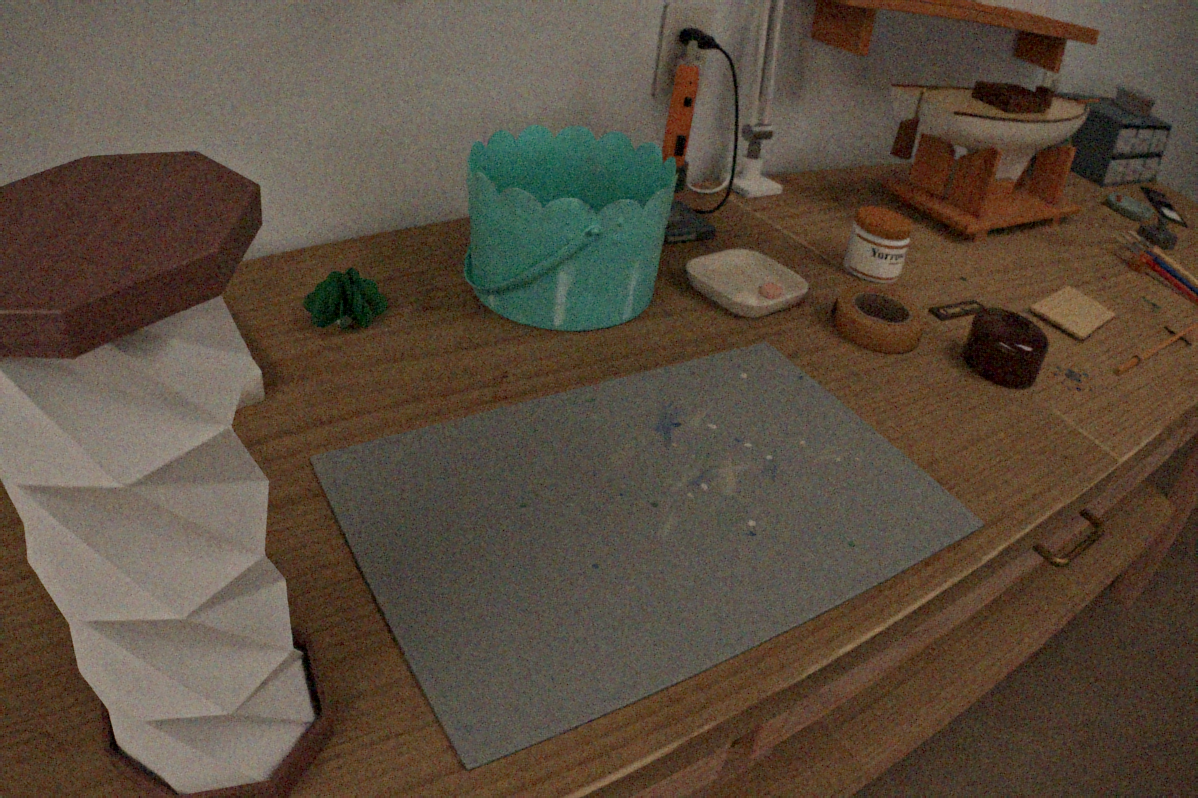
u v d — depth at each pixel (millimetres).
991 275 960
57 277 204
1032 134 1002
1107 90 1589
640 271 727
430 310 739
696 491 580
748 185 1048
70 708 372
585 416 635
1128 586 1766
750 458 616
